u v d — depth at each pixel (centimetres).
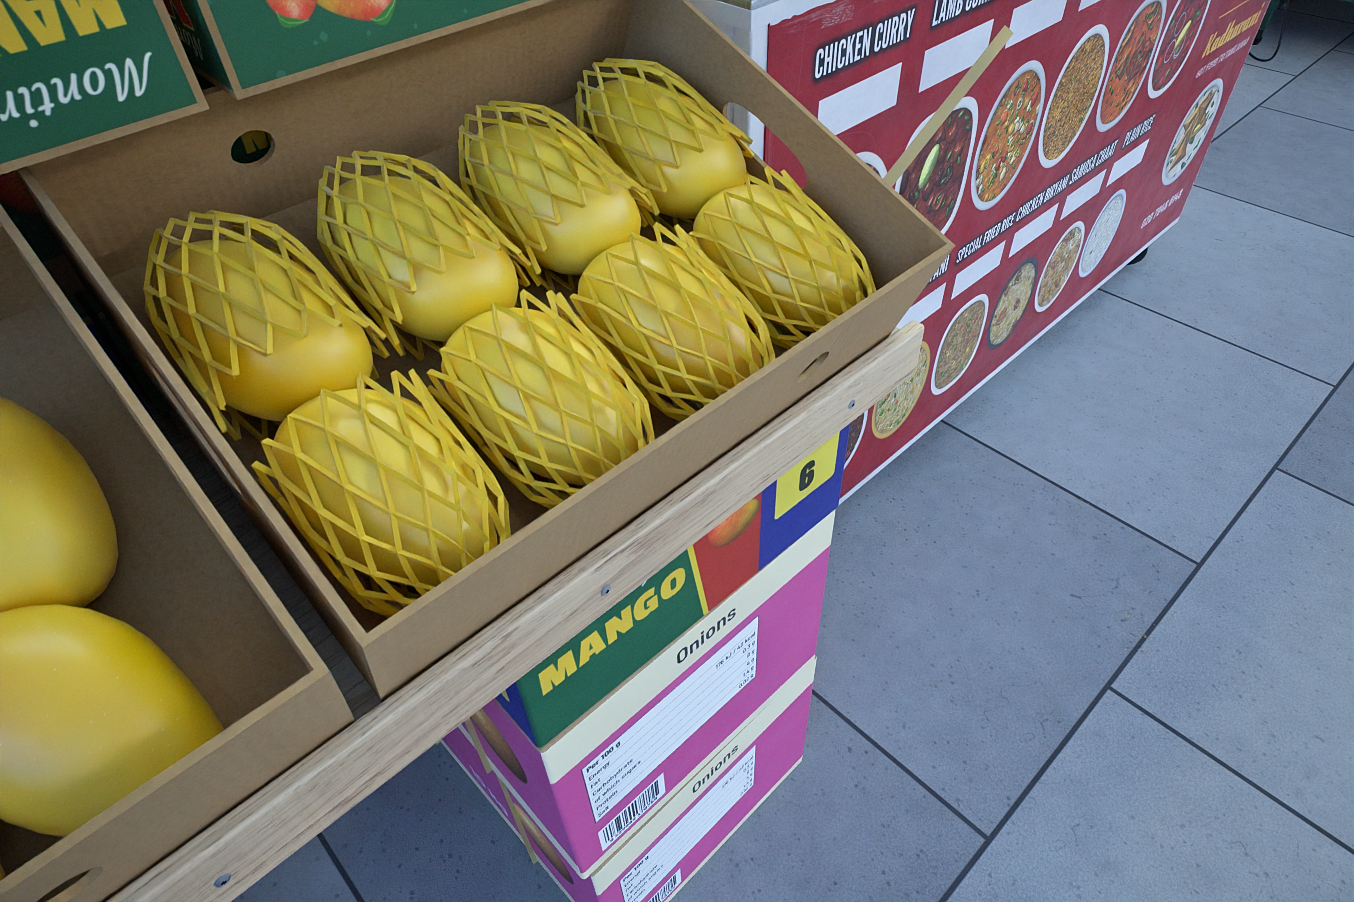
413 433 40.1
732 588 68.3
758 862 103.4
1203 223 204.4
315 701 33.4
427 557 38.9
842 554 136.6
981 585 131.4
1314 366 165.6
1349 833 103.4
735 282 53.5
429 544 37.8
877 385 58.1
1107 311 180.6
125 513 42.2
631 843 81.3
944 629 126.0
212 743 29.8
